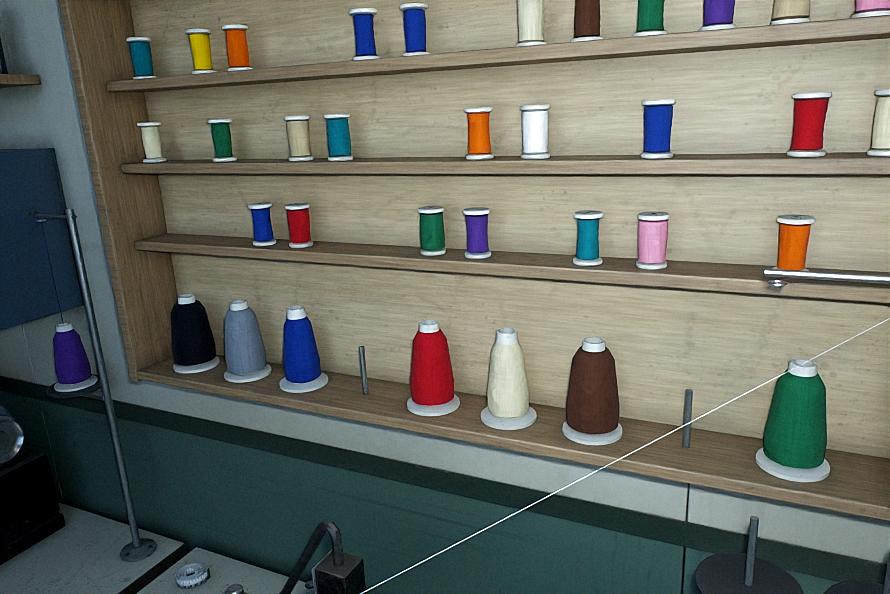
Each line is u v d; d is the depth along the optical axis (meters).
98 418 1.251
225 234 0.969
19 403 1.356
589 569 0.869
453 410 0.810
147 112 0.971
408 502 0.974
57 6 1.010
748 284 0.619
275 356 0.992
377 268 0.870
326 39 0.811
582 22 0.637
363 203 0.852
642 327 0.738
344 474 1.014
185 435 1.154
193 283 1.025
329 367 0.952
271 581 1.108
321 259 0.826
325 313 0.928
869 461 0.660
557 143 0.724
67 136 1.078
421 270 0.842
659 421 0.759
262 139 0.894
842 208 0.624
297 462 1.051
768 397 0.700
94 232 1.113
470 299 0.822
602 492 0.830
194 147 0.950
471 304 0.824
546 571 0.900
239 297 0.991
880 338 0.640
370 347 0.910
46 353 1.267
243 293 0.986
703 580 0.614
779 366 0.686
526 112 0.685
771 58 0.616
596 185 0.718
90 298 1.069
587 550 0.863
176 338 0.964
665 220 0.662
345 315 0.914
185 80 0.843
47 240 1.100
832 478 0.634
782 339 0.678
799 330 0.669
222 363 1.003
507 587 0.936
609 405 0.711
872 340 0.643
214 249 0.901
